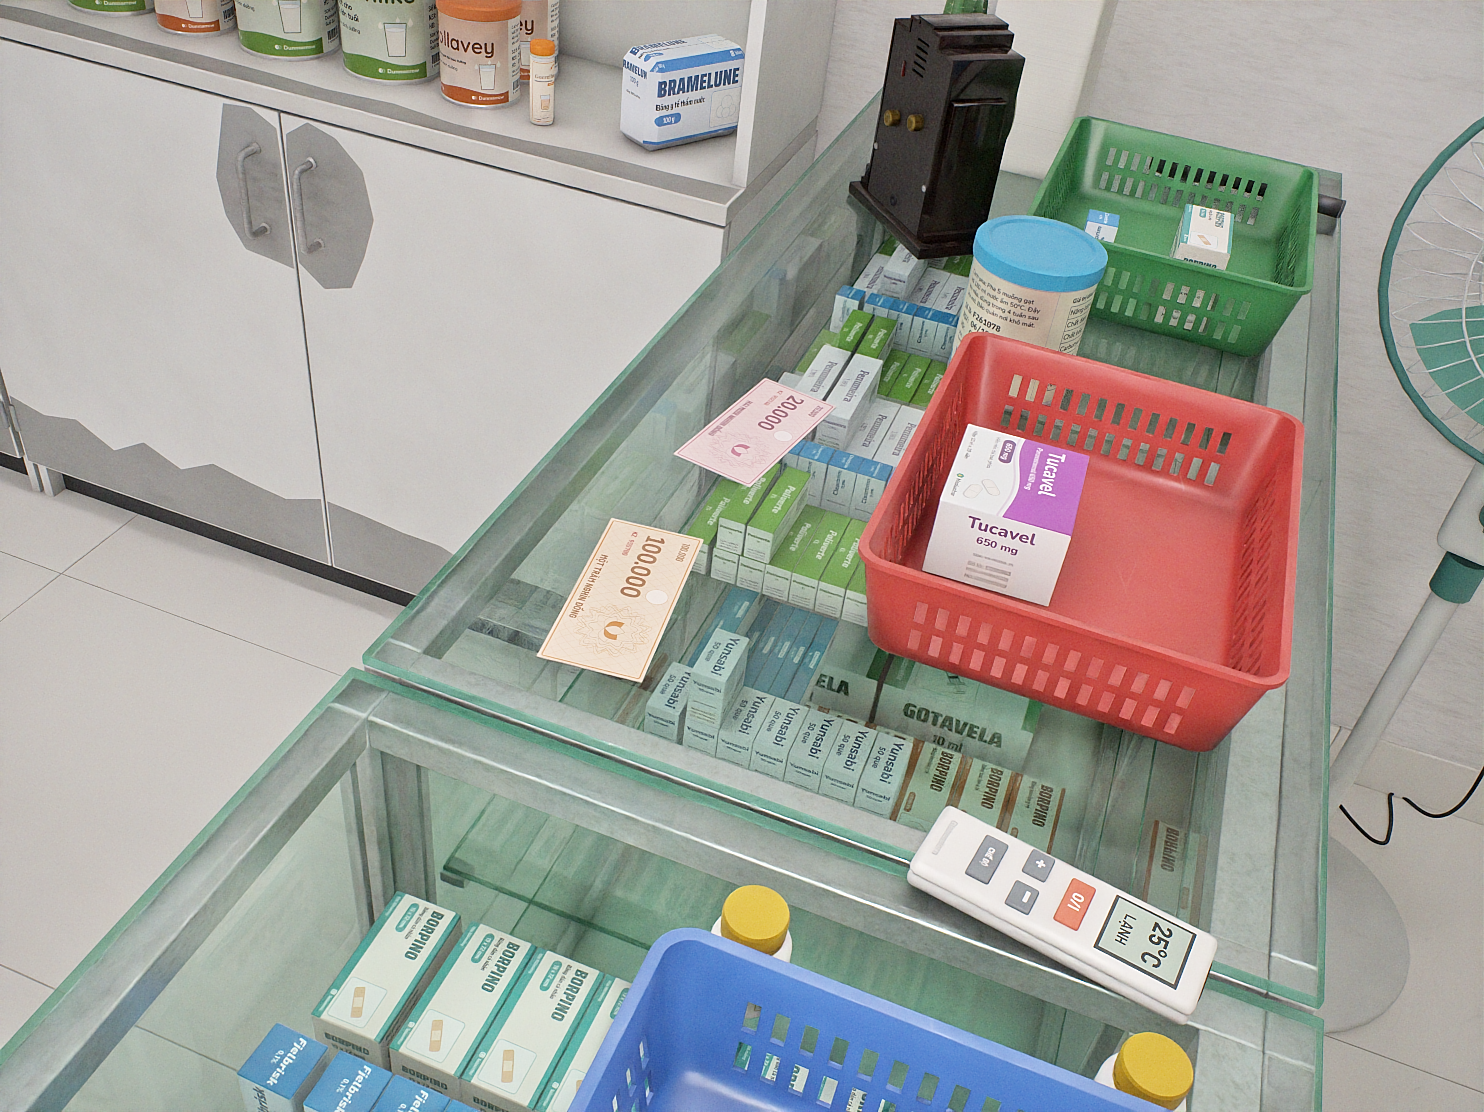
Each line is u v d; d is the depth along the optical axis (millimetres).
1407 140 1545
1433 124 1526
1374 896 1878
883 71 1716
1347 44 1511
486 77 1617
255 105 1650
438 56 1697
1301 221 1264
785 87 1566
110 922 1664
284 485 2033
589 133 1617
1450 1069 1699
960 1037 528
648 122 1562
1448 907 1907
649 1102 562
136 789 1828
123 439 2108
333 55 1731
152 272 1875
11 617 2060
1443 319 1303
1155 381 958
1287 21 1519
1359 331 1689
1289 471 890
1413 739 2005
